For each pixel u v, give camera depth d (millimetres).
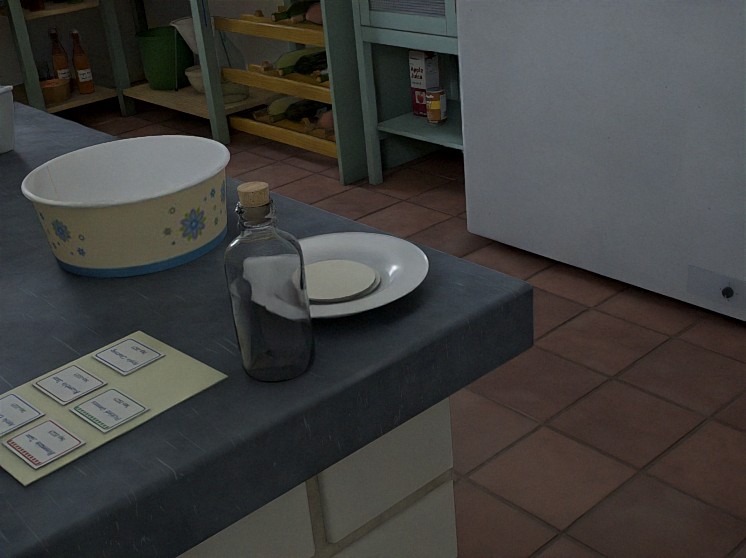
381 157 3373
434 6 2782
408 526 588
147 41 4156
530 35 2312
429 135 3043
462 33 2478
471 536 1642
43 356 540
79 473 436
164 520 432
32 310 596
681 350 2129
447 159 3451
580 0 2168
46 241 700
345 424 494
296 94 3430
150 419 471
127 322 569
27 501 420
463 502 1725
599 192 2320
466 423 1948
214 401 481
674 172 2139
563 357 2150
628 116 2180
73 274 641
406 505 586
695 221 2142
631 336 2204
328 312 528
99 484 427
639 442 1839
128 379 506
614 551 1579
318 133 3624
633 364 2098
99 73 4901
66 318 582
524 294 566
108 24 4220
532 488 1744
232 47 4423
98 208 602
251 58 4336
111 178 722
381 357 506
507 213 2583
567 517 1664
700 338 2169
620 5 2094
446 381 539
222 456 444
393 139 3387
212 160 700
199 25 3647
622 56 2136
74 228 615
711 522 1621
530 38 2315
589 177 2327
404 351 511
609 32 2140
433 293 568
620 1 2091
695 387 1993
